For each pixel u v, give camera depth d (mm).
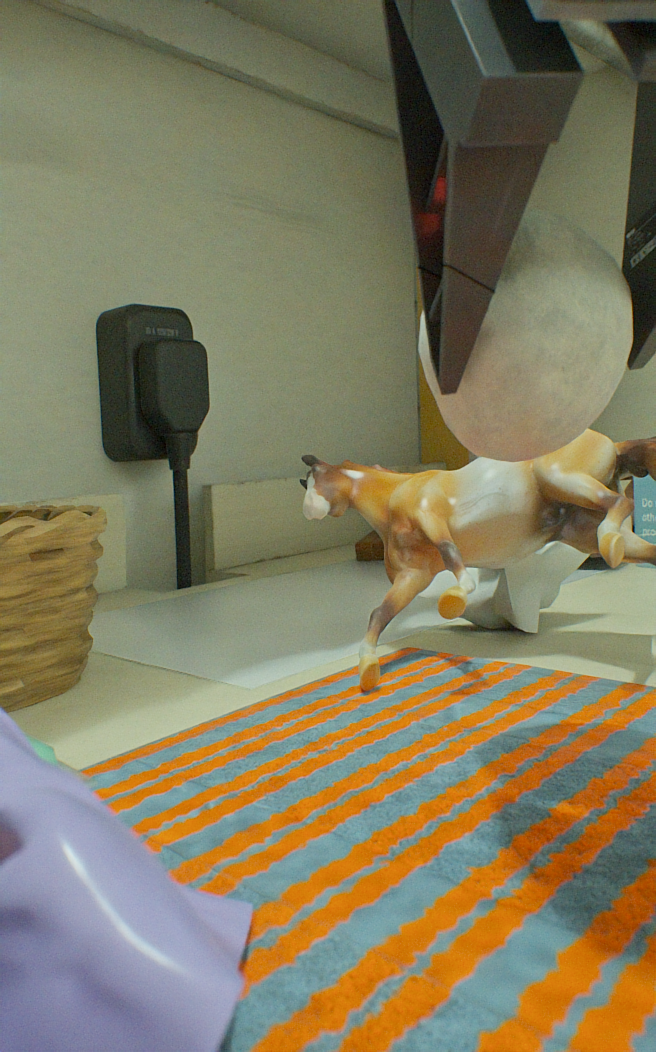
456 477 443
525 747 301
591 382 248
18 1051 115
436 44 193
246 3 863
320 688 388
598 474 421
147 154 825
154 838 248
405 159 236
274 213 949
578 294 244
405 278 1126
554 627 505
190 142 863
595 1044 156
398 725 330
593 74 948
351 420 1048
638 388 932
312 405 996
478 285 223
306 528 919
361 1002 171
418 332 1139
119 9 780
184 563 770
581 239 253
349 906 205
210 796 275
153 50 830
